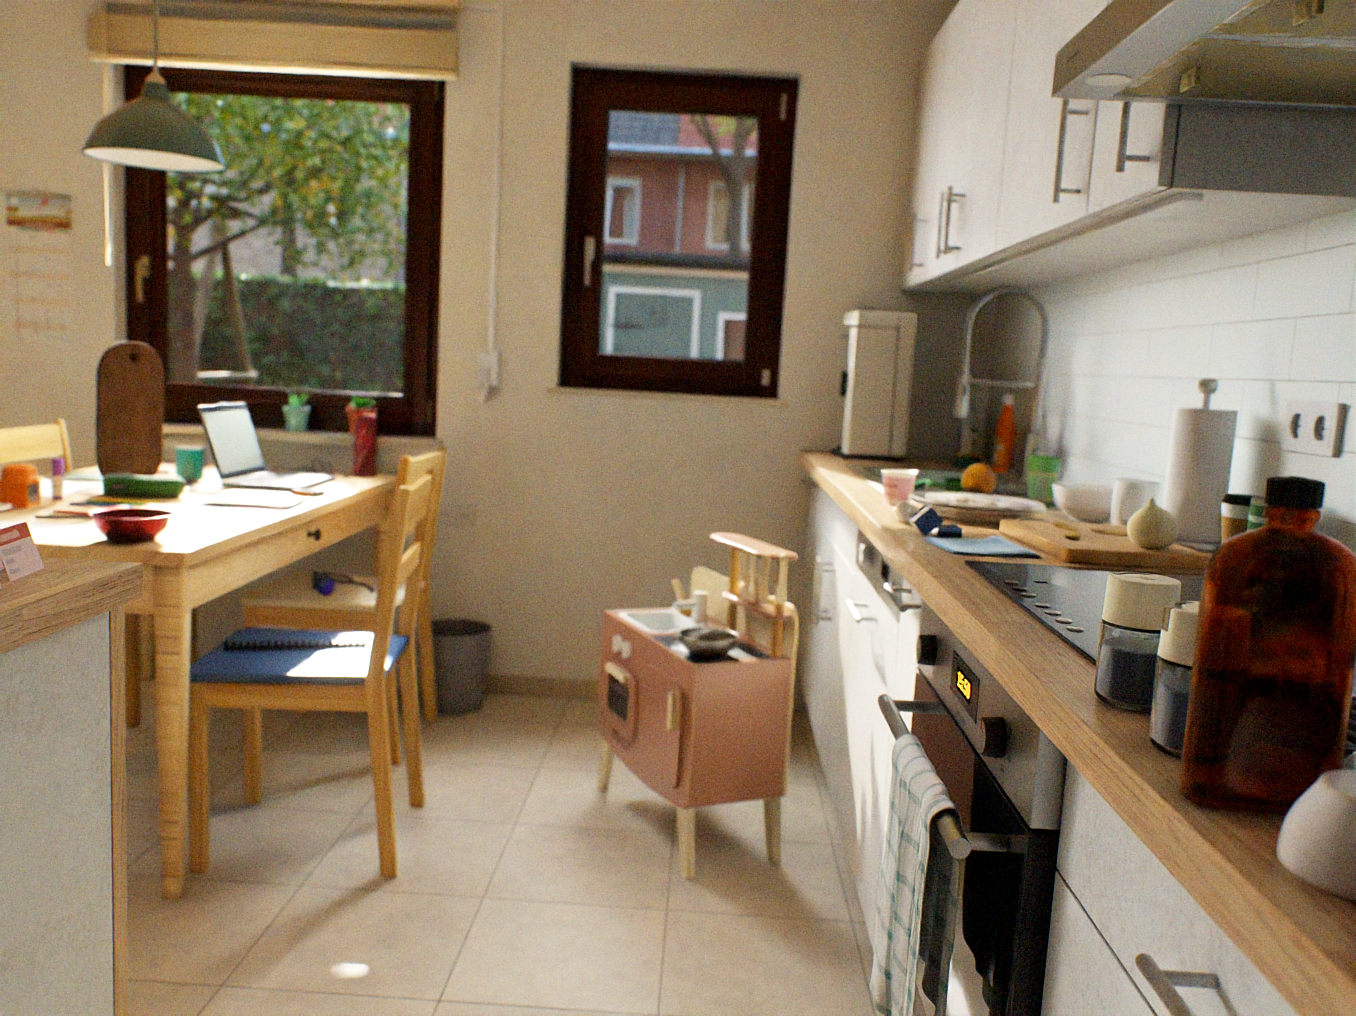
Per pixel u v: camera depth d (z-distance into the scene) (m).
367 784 3.045
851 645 2.530
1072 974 0.992
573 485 3.823
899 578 1.958
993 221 2.477
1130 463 2.453
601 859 2.668
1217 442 1.877
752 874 2.634
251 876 2.486
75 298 3.788
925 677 1.586
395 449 3.824
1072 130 1.949
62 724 1.152
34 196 3.742
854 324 3.456
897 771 1.373
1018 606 1.335
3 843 1.064
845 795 2.485
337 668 2.522
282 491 3.210
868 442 3.458
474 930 2.307
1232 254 2.024
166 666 2.287
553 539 3.849
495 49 3.646
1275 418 1.836
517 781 3.127
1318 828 0.615
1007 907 1.111
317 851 2.627
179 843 2.349
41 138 3.723
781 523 3.821
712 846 2.775
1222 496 1.895
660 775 2.671
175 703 2.298
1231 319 2.013
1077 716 0.904
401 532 2.414
